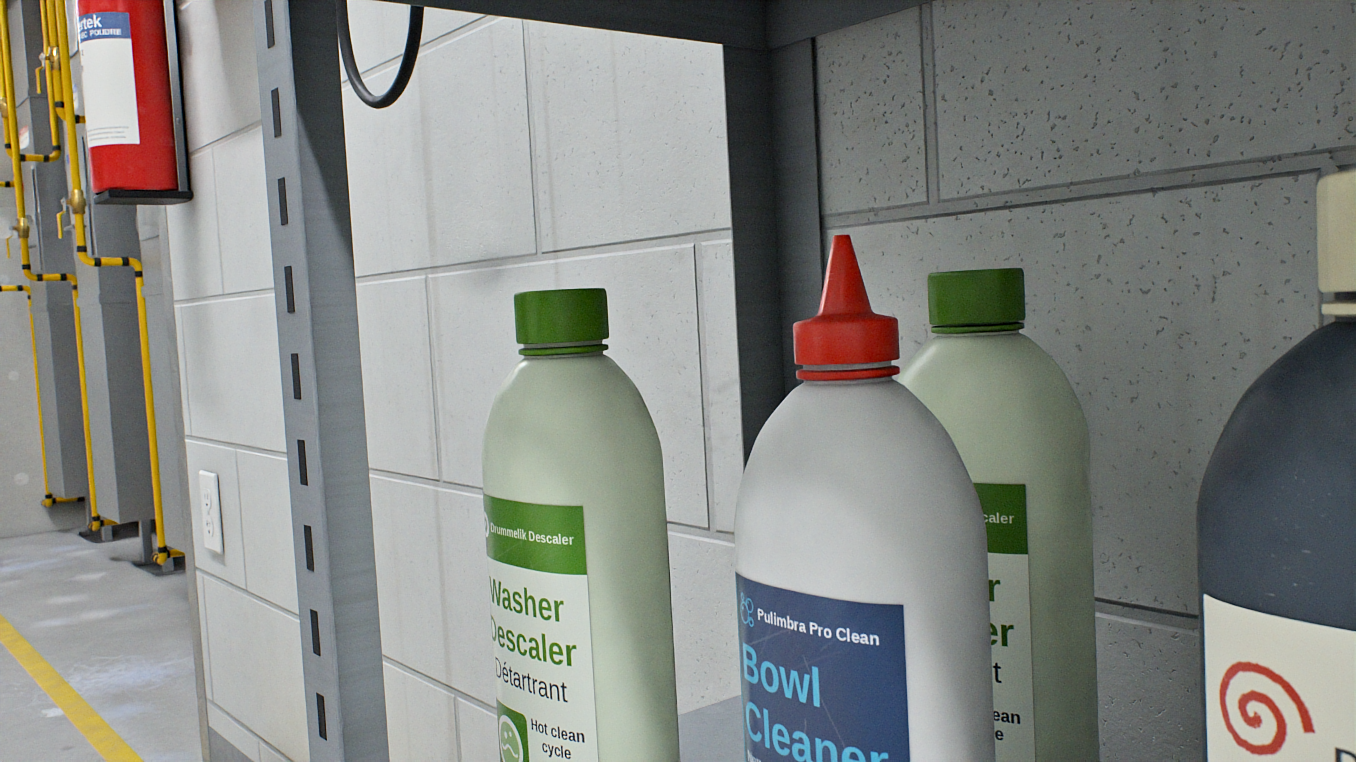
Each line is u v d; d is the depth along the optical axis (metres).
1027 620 0.465
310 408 0.504
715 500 0.789
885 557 0.339
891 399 0.356
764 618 0.373
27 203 4.318
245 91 1.433
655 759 0.483
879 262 0.659
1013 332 0.489
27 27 4.163
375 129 1.155
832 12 0.662
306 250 0.498
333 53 0.540
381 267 1.171
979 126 0.599
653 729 0.482
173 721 2.298
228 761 1.718
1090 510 0.478
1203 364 0.517
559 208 0.909
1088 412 0.563
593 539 0.468
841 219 0.679
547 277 0.931
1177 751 0.541
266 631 1.538
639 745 0.477
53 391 4.260
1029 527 0.463
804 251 0.698
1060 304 0.570
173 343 1.760
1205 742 0.265
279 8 0.494
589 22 0.625
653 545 0.481
